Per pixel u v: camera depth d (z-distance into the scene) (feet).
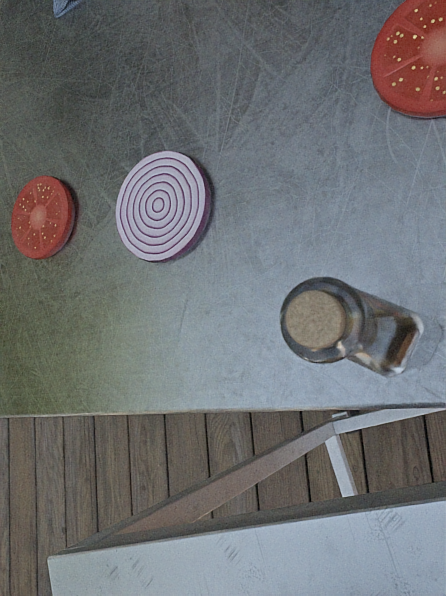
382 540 0.810
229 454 4.224
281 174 0.924
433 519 0.774
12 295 1.303
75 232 1.200
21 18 1.388
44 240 1.221
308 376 0.861
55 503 5.247
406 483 3.477
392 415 2.940
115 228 1.132
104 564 1.108
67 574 1.163
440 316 0.760
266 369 0.904
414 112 0.787
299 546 0.881
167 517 1.496
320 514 0.875
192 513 1.605
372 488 3.592
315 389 0.853
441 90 0.767
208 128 1.020
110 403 1.093
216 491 1.765
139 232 1.058
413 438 3.479
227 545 0.954
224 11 1.025
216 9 1.037
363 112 0.852
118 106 1.161
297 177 0.906
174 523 1.513
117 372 1.090
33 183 1.263
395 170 0.815
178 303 1.021
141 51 1.138
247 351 0.928
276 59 0.951
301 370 0.869
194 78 1.051
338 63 0.884
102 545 1.156
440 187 0.777
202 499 1.678
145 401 1.043
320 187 0.881
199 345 0.985
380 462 3.579
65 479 5.203
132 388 1.064
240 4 1.006
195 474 4.381
